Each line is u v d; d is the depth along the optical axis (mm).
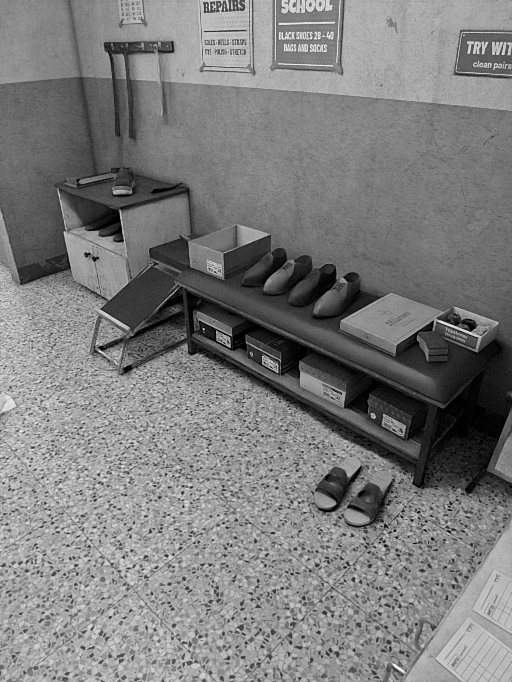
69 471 1822
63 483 1772
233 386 2250
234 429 2008
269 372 2135
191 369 2367
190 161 2585
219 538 1574
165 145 2678
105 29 2658
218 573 1470
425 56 1583
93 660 1259
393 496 1707
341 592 1413
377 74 1718
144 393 2214
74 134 3094
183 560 1508
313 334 1807
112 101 2863
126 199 2517
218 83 2245
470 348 1653
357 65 1756
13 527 1611
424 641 1290
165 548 1544
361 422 1856
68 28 2838
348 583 1437
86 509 1674
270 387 2241
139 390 2233
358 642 1292
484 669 750
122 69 2687
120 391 2228
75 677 1223
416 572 1461
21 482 1777
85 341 2593
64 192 2859
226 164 2409
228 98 2239
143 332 2663
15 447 1929
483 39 1442
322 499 1681
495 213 1621
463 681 736
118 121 2809
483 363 1666
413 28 1574
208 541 1565
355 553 1521
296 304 1922
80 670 1238
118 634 1317
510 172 1541
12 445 1939
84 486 1760
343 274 2166
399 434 1774
